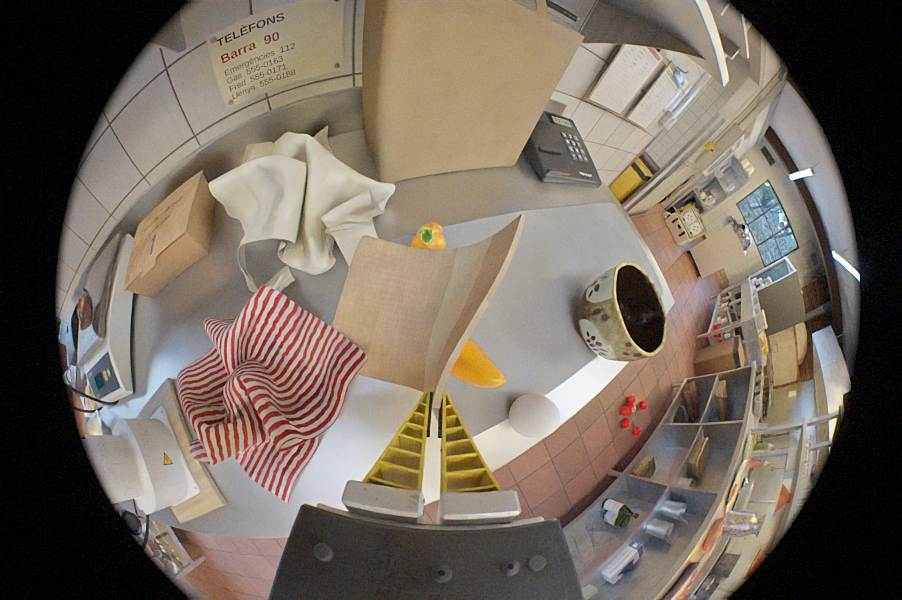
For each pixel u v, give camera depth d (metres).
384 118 0.192
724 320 1.575
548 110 0.433
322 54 0.163
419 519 0.056
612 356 0.219
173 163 0.124
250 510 0.110
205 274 0.187
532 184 0.365
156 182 0.108
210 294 0.183
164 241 0.119
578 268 0.316
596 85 0.349
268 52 0.107
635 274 0.240
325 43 0.148
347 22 0.131
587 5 0.131
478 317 0.129
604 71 0.319
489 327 0.253
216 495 0.092
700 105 0.785
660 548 0.323
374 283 0.235
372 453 0.184
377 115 0.194
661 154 1.562
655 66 0.245
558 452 1.058
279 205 0.154
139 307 0.118
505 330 0.256
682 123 1.114
